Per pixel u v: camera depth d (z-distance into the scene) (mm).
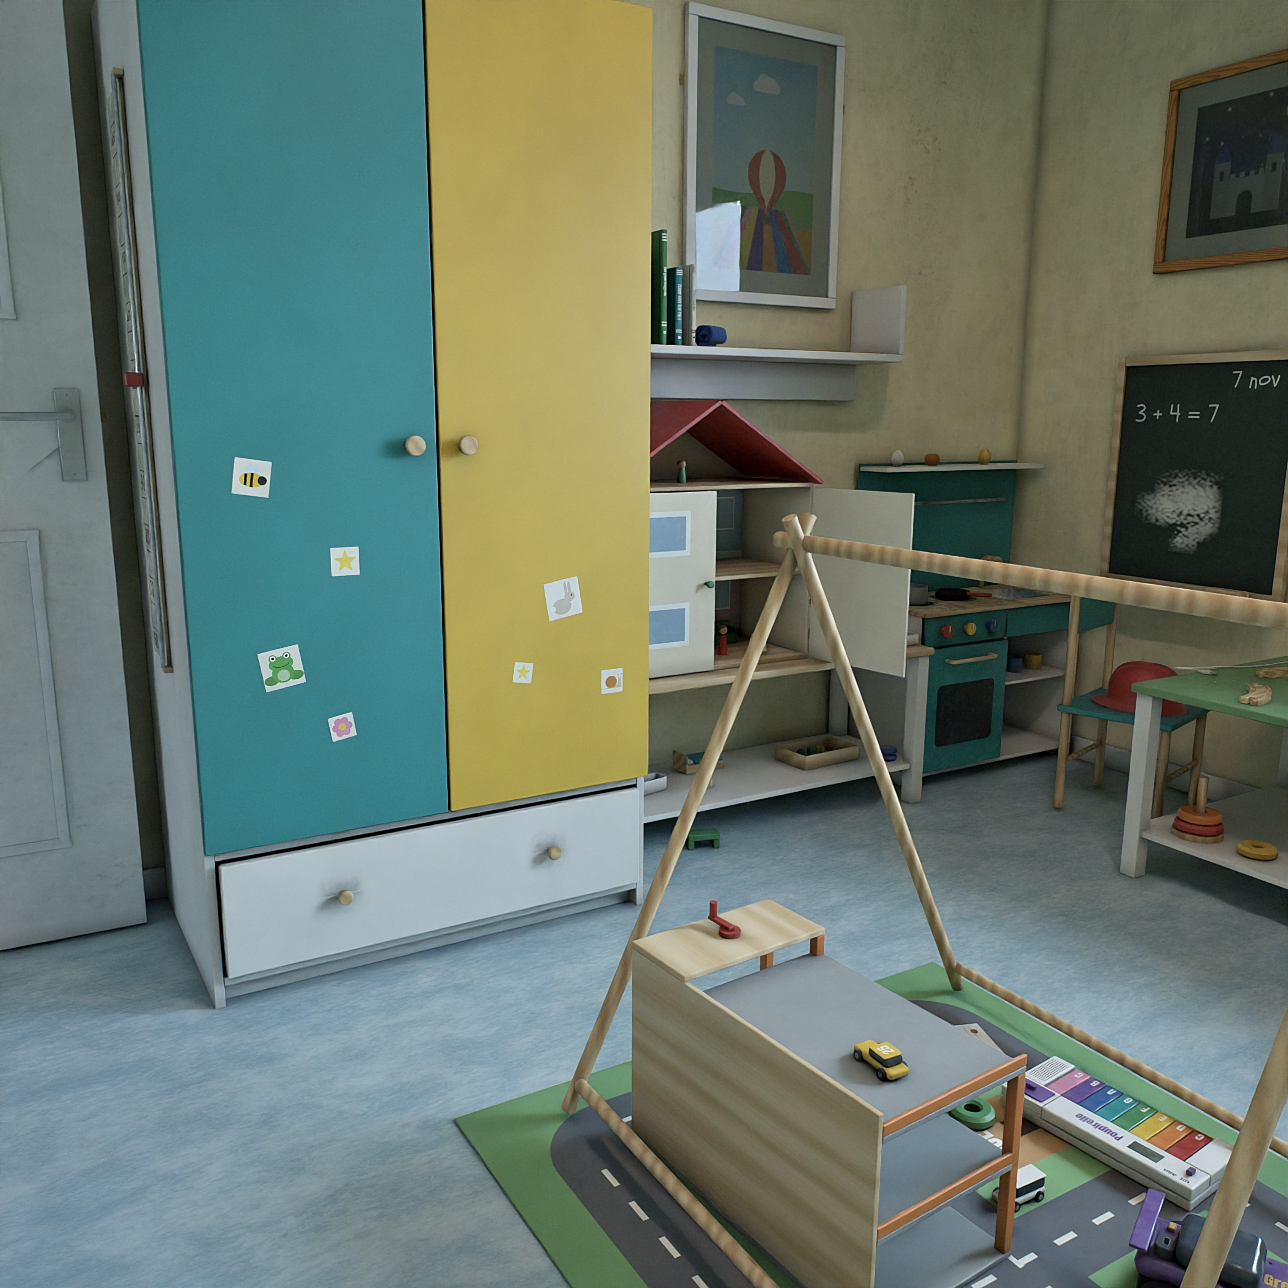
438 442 2035
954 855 2758
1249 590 2993
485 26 1942
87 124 2176
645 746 2381
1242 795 2855
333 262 1883
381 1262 1425
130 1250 1444
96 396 2136
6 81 1980
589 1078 1812
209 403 1824
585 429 2177
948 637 3147
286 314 1860
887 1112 1282
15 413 2026
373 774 2081
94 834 2276
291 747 1993
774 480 2908
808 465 3218
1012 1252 1438
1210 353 3012
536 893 2308
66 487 2139
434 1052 1895
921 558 1488
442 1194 1550
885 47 3096
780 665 2829
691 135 2817
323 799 2040
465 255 1995
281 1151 1639
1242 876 2638
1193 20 2995
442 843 2178
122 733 2267
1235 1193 955
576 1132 1675
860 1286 1283
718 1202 1502
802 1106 1332
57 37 2004
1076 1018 2011
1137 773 2589
